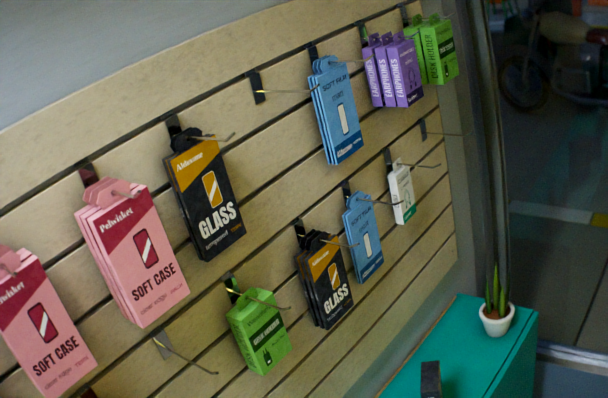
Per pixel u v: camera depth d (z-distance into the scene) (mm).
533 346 1573
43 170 653
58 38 657
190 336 885
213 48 849
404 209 1289
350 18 1106
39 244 658
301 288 1094
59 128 664
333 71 1025
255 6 928
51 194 666
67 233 692
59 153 669
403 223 1294
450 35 1239
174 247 857
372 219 1207
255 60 922
